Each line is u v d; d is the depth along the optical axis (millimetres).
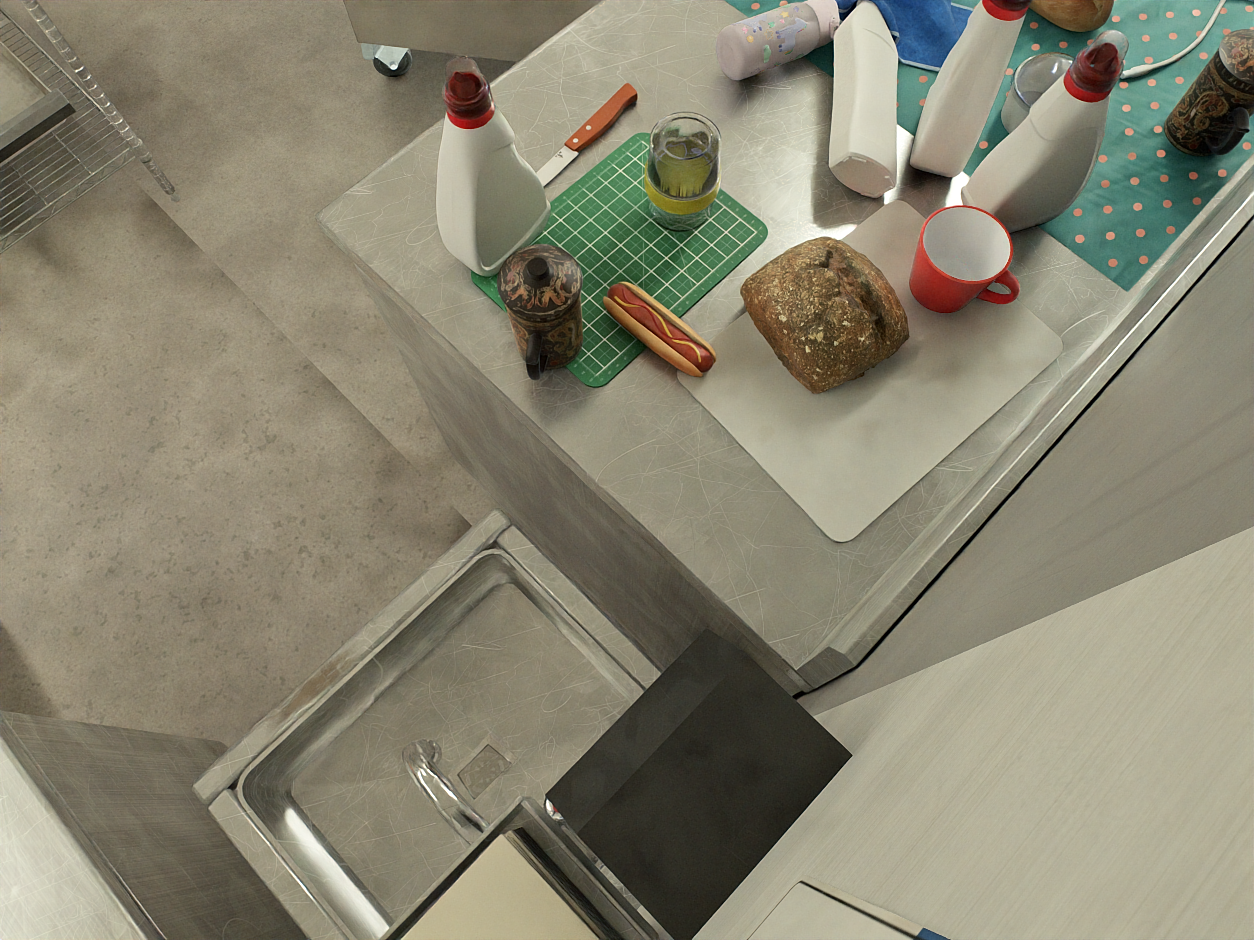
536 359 895
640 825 420
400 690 1057
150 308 2074
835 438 962
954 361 994
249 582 1848
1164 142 1102
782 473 949
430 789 664
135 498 1913
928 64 1140
